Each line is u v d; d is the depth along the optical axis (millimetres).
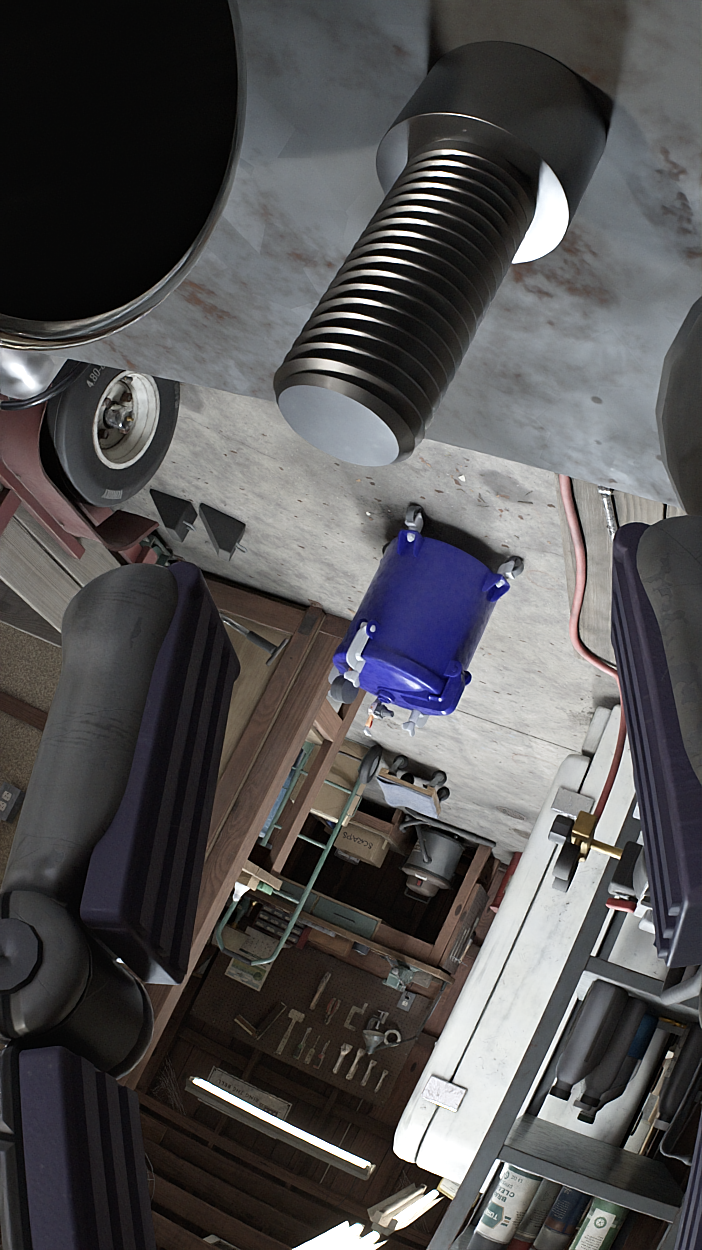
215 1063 6462
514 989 2600
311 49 146
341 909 6068
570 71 129
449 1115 2485
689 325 127
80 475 2042
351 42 142
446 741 4270
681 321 170
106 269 145
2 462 1962
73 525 2158
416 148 133
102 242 151
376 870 6822
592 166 136
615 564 86
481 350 206
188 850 85
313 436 128
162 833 78
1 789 3347
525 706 3391
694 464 161
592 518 1225
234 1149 6077
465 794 5075
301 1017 6360
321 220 188
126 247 147
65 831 75
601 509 1195
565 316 184
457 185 126
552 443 226
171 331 254
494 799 4895
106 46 149
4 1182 58
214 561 3443
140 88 150
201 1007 6535
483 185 125
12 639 3665
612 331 181
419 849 6232
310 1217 5571
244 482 2715
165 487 3007
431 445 2106
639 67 123
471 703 3626
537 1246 1719
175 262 137
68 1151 59
